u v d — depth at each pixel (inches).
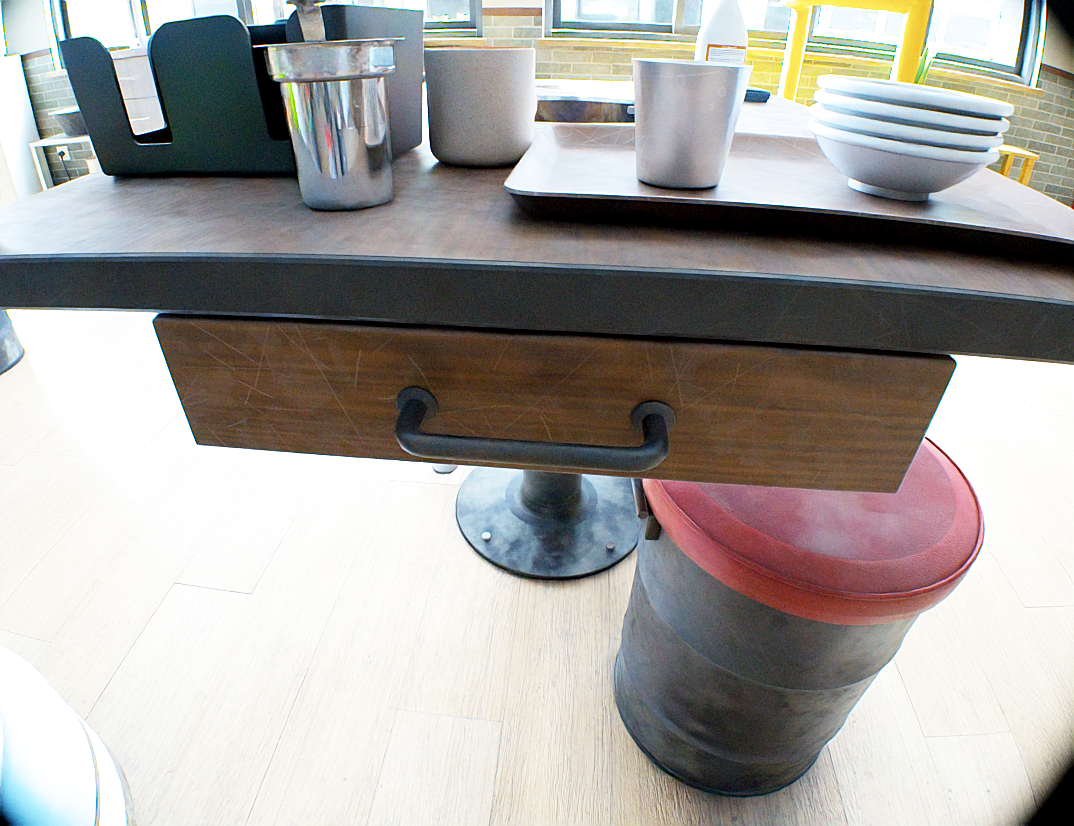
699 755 25.80
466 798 27.18
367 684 32.34
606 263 9.79
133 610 35.82
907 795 26.28
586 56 108.89
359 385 11.51
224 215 12.43
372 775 28.01
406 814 26.45
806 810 26.21
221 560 39.78
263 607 36.58
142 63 95.36
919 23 65.17
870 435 10.92
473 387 11.26
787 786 27.29
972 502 20.35
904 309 9.39
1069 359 9.47
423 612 36.59
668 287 9.66
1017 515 43.23
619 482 46.41
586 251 10.30
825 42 104.16
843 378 10.30
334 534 42.13
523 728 30.32
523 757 28.98
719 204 10.77
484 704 31.46
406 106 17.17
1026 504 44.28
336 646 34.38
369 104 11.52
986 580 37.88
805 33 89.47
